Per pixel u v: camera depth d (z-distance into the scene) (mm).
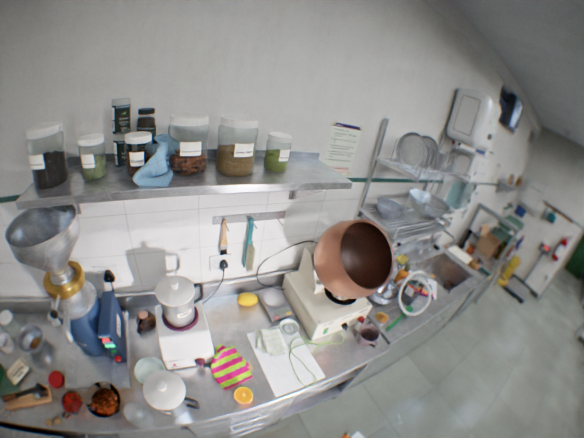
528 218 2998
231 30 667
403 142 1134
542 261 2731
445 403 1456
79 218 740
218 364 872
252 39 712
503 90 1614
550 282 2547
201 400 735
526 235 3040
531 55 912
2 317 550
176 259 1035
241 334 1052
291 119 939
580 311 2409
